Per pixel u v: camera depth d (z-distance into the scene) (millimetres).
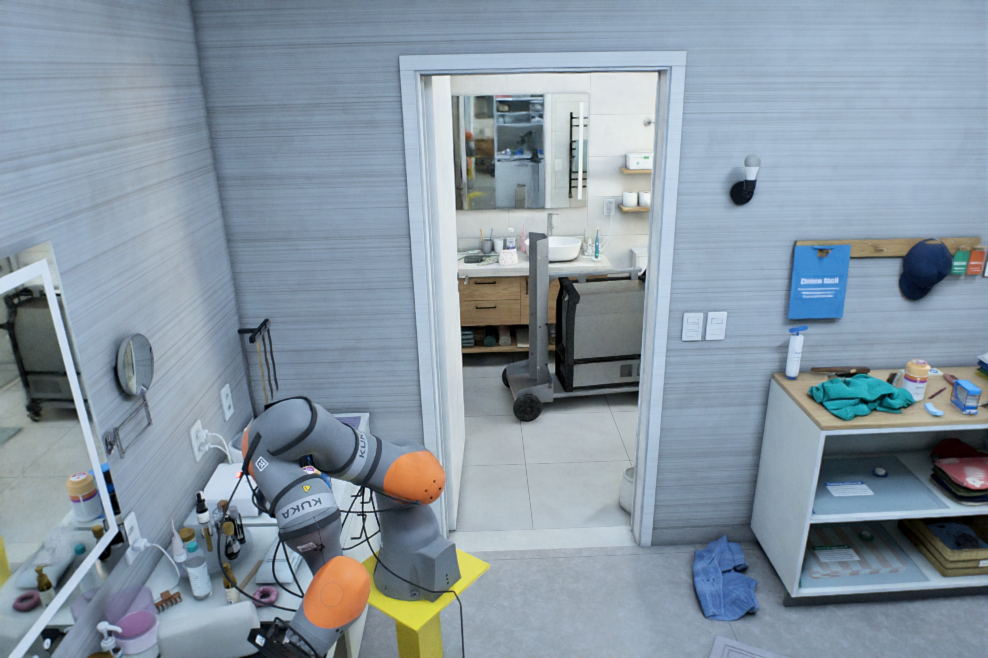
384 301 2739
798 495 2664
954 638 2617
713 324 2810
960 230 2709
